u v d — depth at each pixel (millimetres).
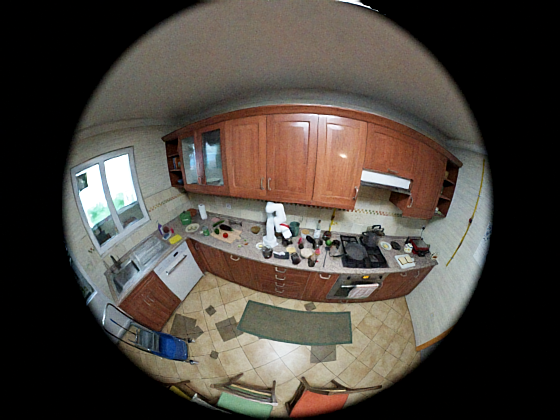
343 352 618
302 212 1472
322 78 645
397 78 283
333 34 173
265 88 901
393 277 875
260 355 699
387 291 986
